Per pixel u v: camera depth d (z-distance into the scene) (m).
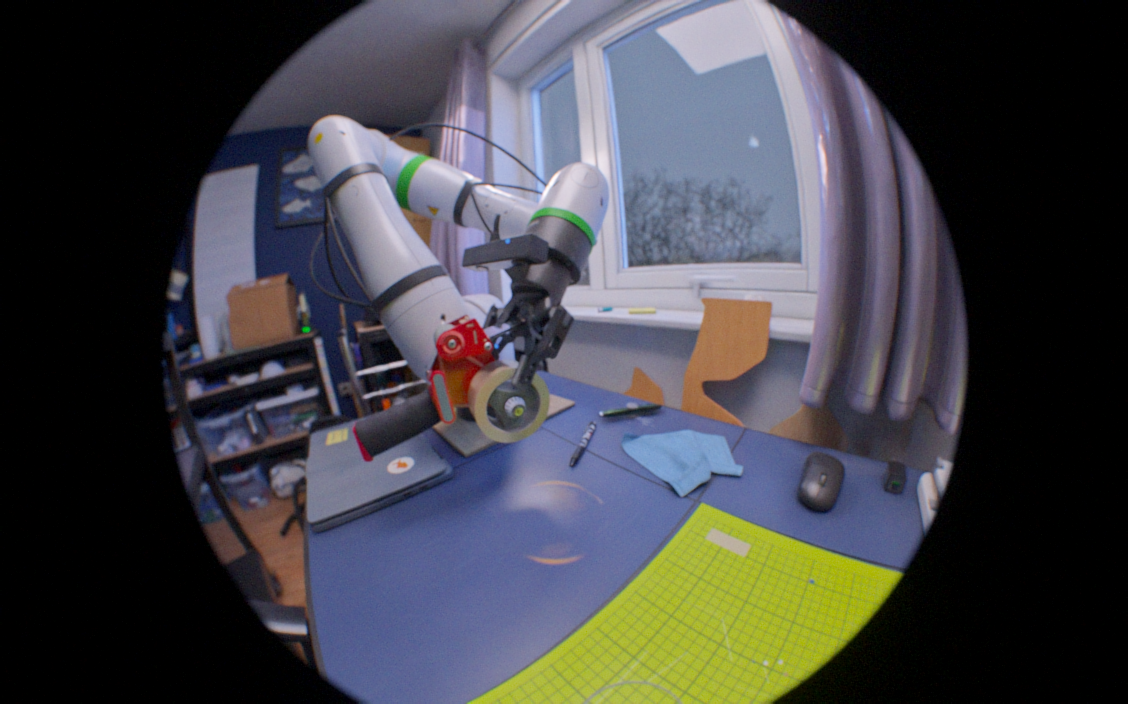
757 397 0.556
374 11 0.558
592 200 0.377
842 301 0.289
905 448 0.309
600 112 0.834
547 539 0.285
